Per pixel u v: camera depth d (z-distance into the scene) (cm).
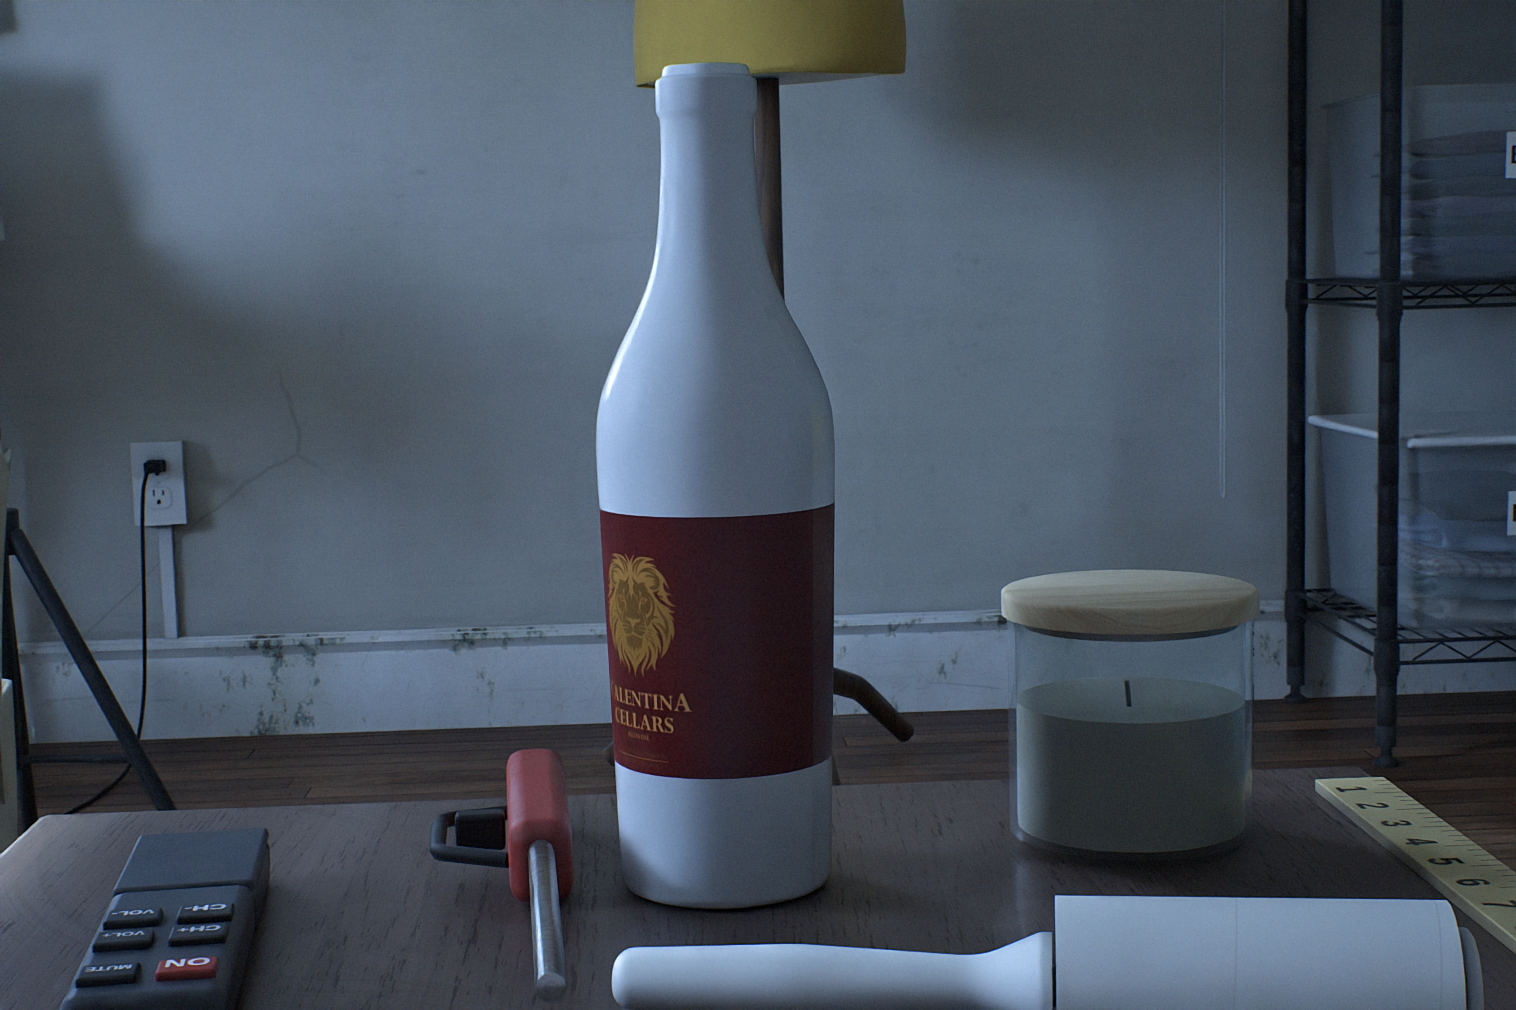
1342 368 307.7
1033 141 301.9
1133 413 307.0
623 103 298.6
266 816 87.7
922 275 303.3
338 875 79.1
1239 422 307.9
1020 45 300.3
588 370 302.6
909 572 308.1
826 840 75.4
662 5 257.3
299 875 79.2
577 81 298.0
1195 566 310.0
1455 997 54.8
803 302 303.0
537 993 60.4
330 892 77.0
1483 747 278.8
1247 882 75.3
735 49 249.4
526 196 299.5
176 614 302.8
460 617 305.8
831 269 302.6
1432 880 74.1
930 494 307.0
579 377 302.7
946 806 86.5
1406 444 266.0
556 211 299.9
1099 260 304.3
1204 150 303.2
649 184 300.1
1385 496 265.9
